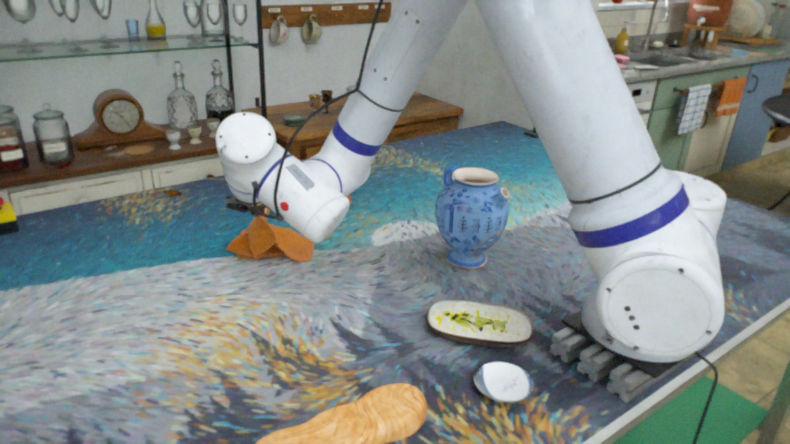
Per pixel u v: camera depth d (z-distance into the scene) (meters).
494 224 1.285
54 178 1.899
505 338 1.093
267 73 2.595
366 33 2.810
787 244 1.546
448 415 0.943
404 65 1.008
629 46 4.007
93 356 1.036
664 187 0.781
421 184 1.816
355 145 1.103
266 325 1.138
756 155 4.507
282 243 1.426
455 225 1.289
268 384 0.990
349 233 1.500
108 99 2.066
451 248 1.450
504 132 2.343
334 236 1.482
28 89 2.097
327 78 2.777
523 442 0.899
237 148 1.002
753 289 1.333
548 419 0.944
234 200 1.251
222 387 0.979
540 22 0.742
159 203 1.615
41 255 1.340
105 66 2.213
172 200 1.636
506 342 1.072
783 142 4.935
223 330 1.118
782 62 4.183
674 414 1.835
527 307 1.230
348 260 1.376
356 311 1.192
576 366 1.065
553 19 0.740
